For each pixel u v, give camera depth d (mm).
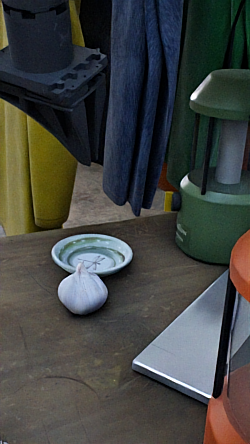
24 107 549
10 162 947
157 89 853
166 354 531
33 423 464
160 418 475
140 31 832
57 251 688
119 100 911
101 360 538
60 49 504
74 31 765
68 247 708
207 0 901
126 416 475
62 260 683
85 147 556
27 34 488
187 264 714
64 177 853
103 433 458
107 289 652
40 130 805
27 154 866
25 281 660
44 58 502
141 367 517
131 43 848
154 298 639
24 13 482
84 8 1083
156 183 957
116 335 574
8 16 487
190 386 494
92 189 3028
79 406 483
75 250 711
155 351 534
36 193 861
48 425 463
